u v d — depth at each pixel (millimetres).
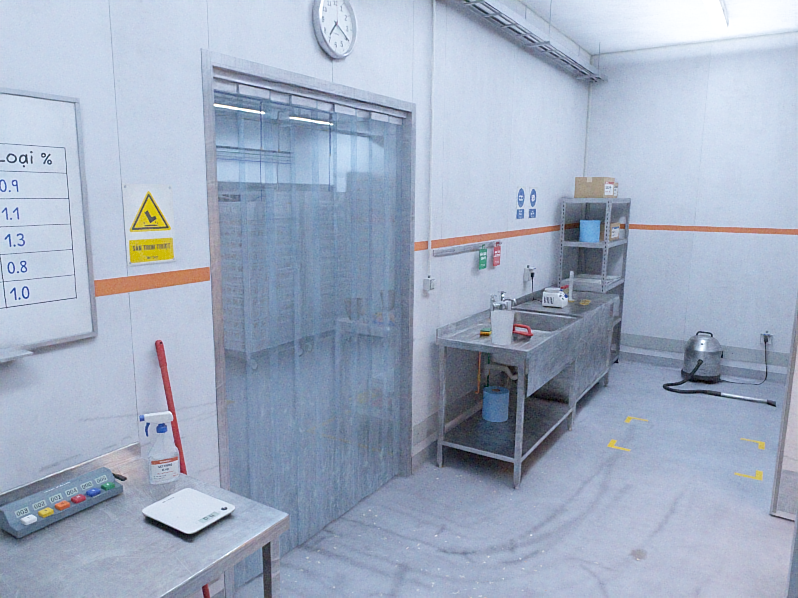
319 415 4998
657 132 6176
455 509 3517
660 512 3502
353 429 4705
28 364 1823
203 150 2290
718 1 4352
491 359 4383
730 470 4049
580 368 4878
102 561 1503
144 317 2146
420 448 4029
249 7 2409
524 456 3793
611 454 4286
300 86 2711
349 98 3038
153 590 1395
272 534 1678
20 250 1756
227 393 5530
